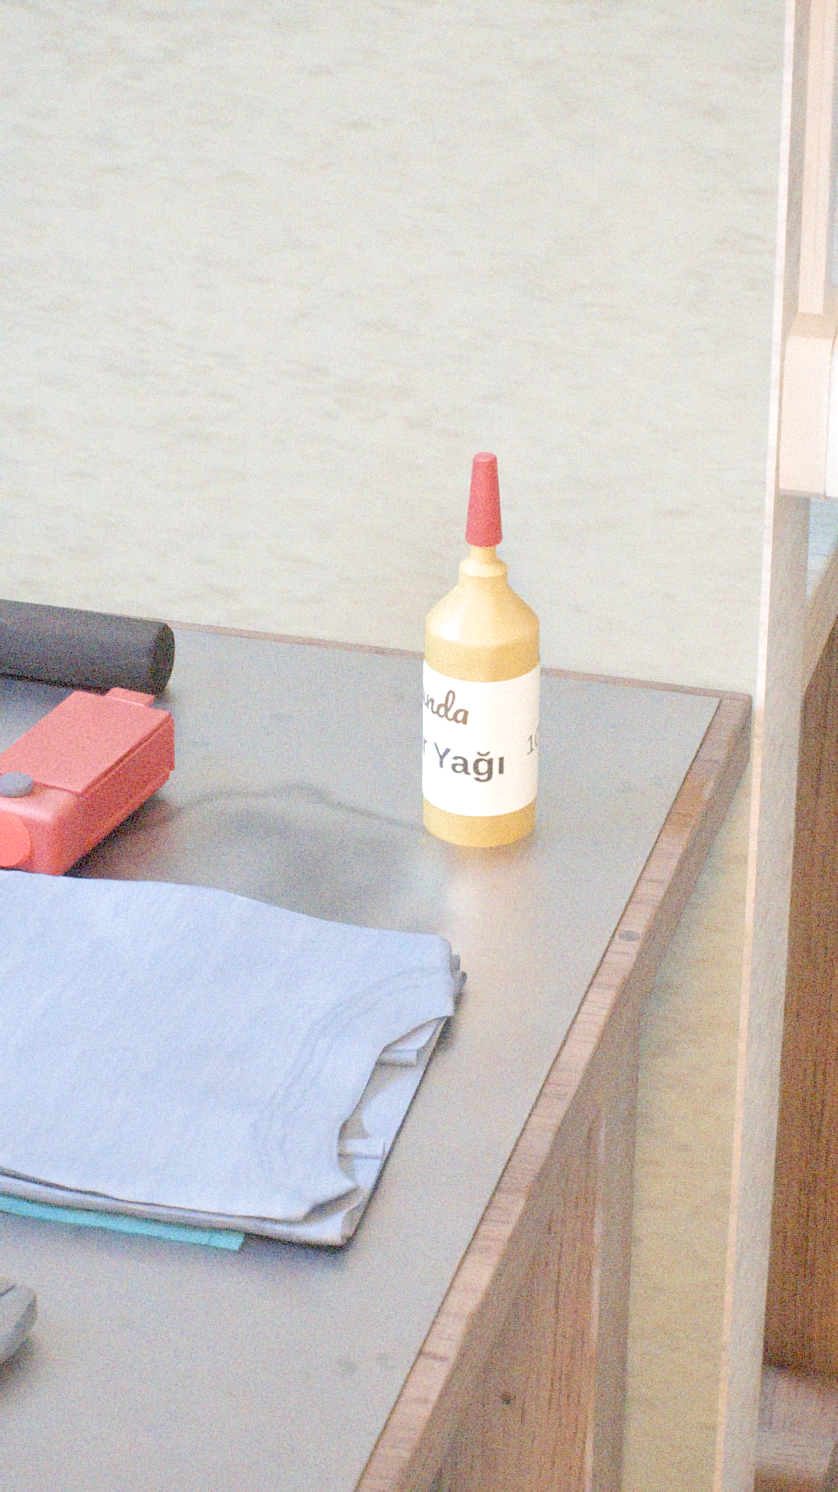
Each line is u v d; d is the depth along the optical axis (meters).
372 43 1.506
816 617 1.704
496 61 1.497
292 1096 1.324
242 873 1.455
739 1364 1.751
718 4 1.466
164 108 1.537
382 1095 1.331
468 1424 1.647
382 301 1.550
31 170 1.562
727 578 1.564
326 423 1.578
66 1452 1.175
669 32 1.476
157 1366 1.211
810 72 1.503
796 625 1.635
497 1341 1.625
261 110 1.528
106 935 1.394
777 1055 1.736
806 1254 2.470
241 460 1.593
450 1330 1.229
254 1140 1.293
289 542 1.604
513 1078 1.345
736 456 1.541
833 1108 2.421
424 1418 1.193
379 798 1.502
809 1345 2.498
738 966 1.636
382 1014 1.361
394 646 1.612
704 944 1.636
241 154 1.538
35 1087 1.317
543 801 1.501
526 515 1.574
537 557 1.580
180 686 1.574
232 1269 1.253
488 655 1.439
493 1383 1.635
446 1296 1.244
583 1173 1.581
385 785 1.510
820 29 1.495
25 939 1.394
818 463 1.543
